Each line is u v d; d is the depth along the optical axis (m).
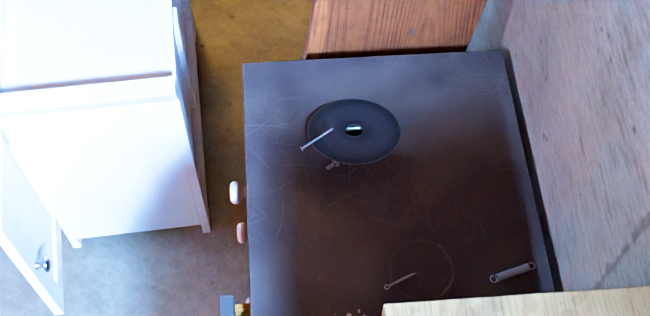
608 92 0.880
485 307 0.708
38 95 1.410
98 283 1.882
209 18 2.255
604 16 0.879
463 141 1.163
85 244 1.927
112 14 1.532
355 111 1.174
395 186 1.126
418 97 1.197
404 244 1.085
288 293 1.049
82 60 1.480
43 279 1.619
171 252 1.922
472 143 1.161
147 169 1.664
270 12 2.270
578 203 0.989
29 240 1.584
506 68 1.267
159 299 1.867
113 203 1.765
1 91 1.445
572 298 0.713
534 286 1.060
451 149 1.156
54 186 1.671
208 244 1.934
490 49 1.355
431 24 1.229
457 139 1.164
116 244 1.929
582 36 0.945
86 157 1.594
